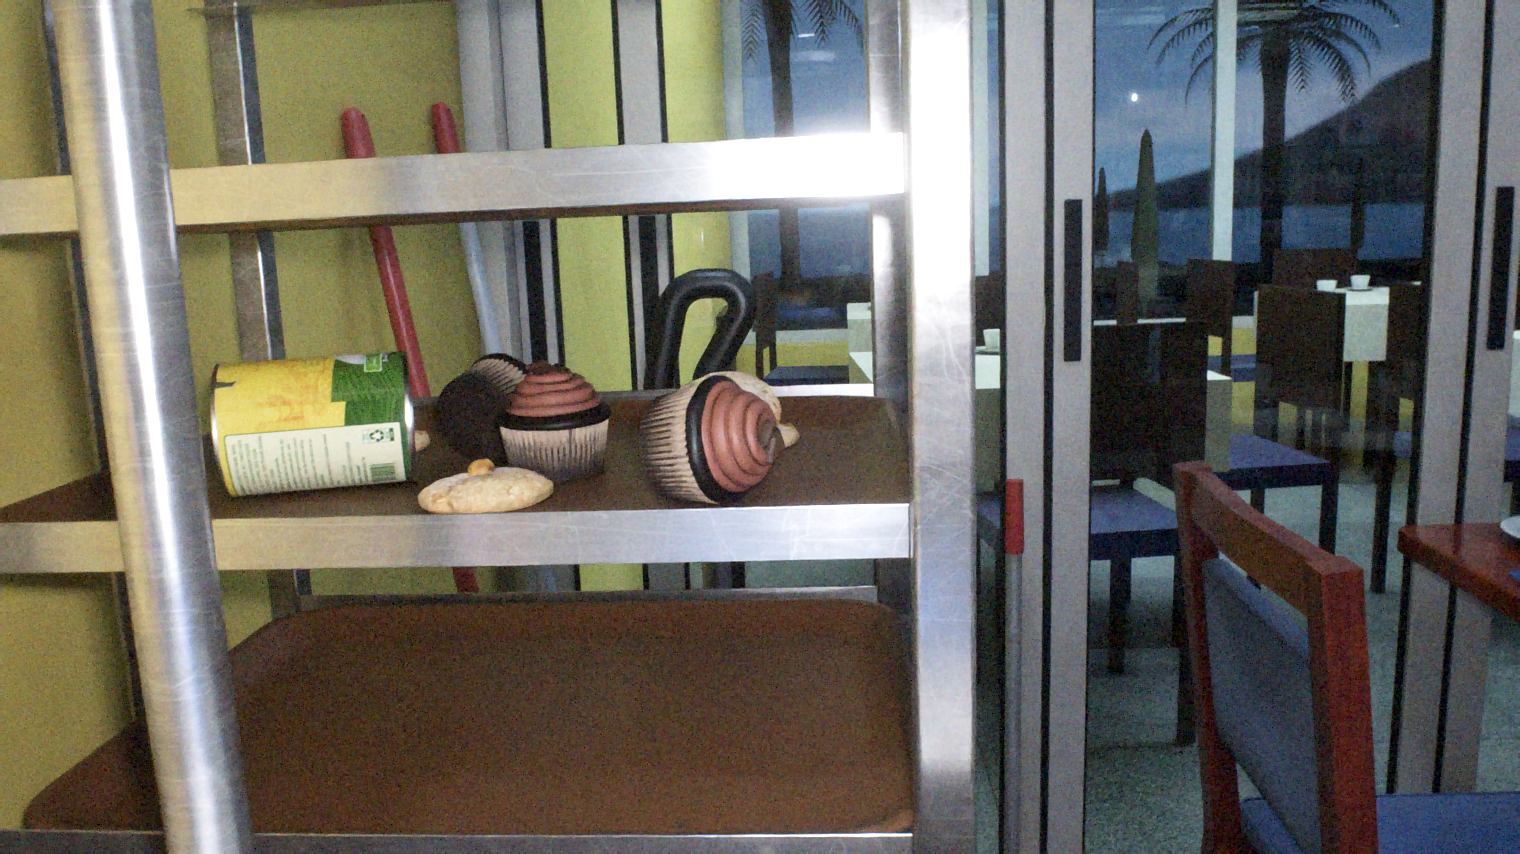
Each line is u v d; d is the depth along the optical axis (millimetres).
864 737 668
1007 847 1688
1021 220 1602
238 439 619
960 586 473
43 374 724
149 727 384
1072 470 1661
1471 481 1629
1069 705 1725
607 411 676
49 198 490
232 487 634
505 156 476
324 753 672
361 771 648
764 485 633
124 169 349
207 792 385
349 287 1209
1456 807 1301
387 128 1325
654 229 1631
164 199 360
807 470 666
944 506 467
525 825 583
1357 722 914
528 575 1728
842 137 467
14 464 695
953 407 460
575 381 670
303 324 1099
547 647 831
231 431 618
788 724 690
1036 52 1561
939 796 490
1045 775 1751
